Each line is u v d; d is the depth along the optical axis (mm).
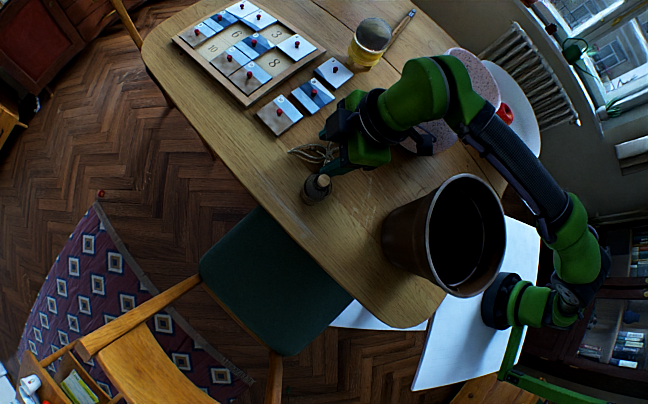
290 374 980
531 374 968
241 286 589
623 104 629
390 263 399
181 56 360
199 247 983
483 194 295
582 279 150
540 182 157
